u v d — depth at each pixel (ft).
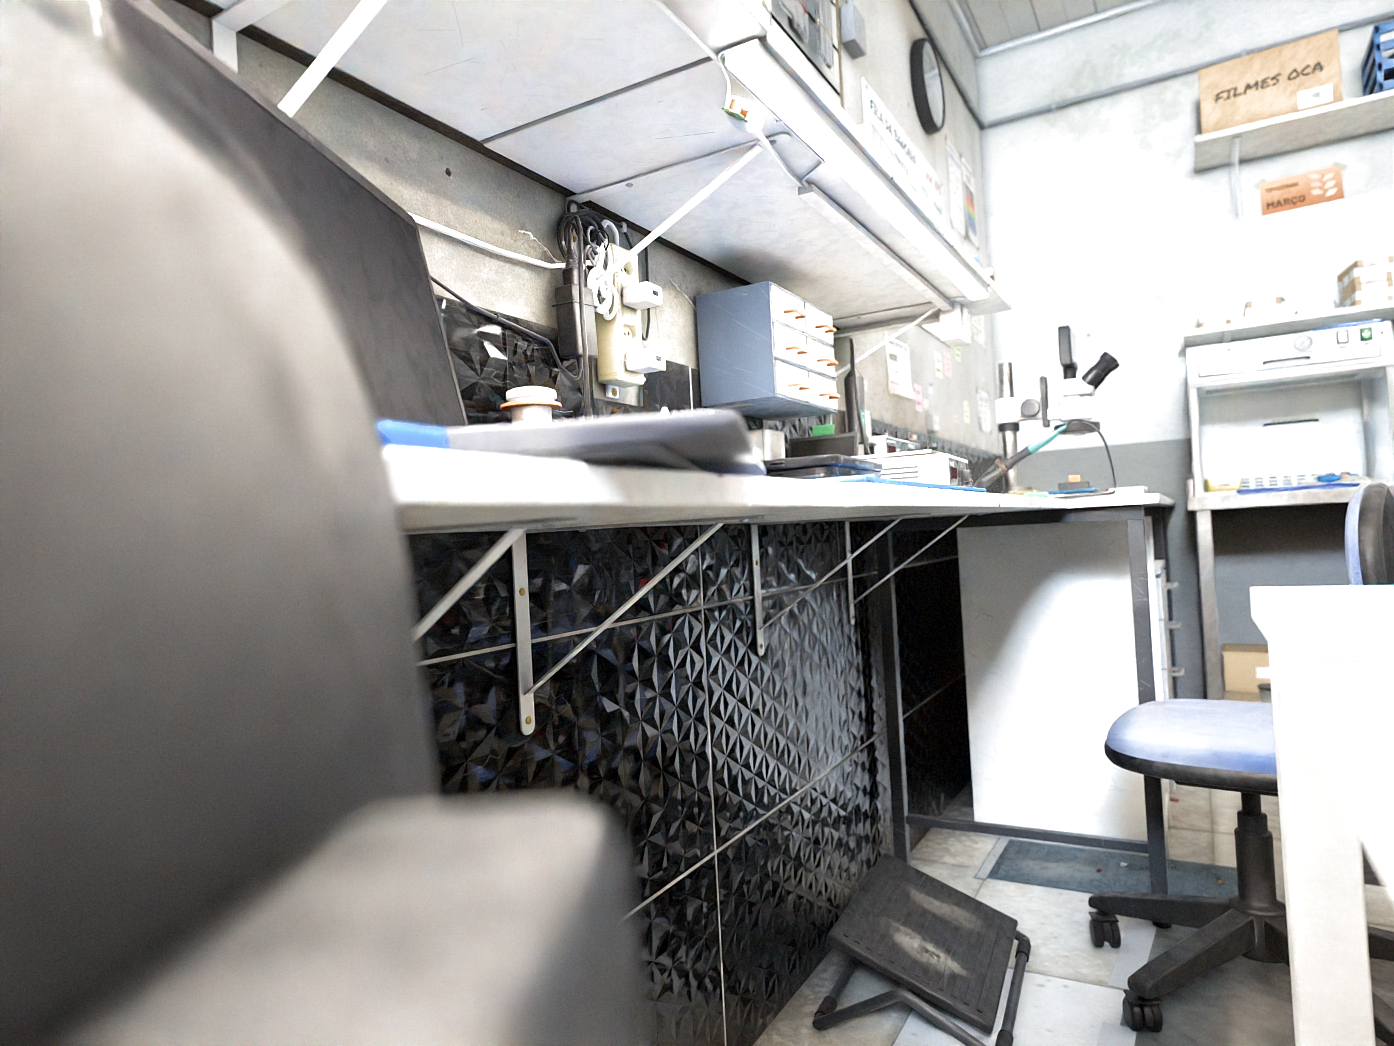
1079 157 10.980
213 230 0.428
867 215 3.960
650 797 3.826
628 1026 0.422
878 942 4.704
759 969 4.633
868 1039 4.535
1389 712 0.931
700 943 4.122
